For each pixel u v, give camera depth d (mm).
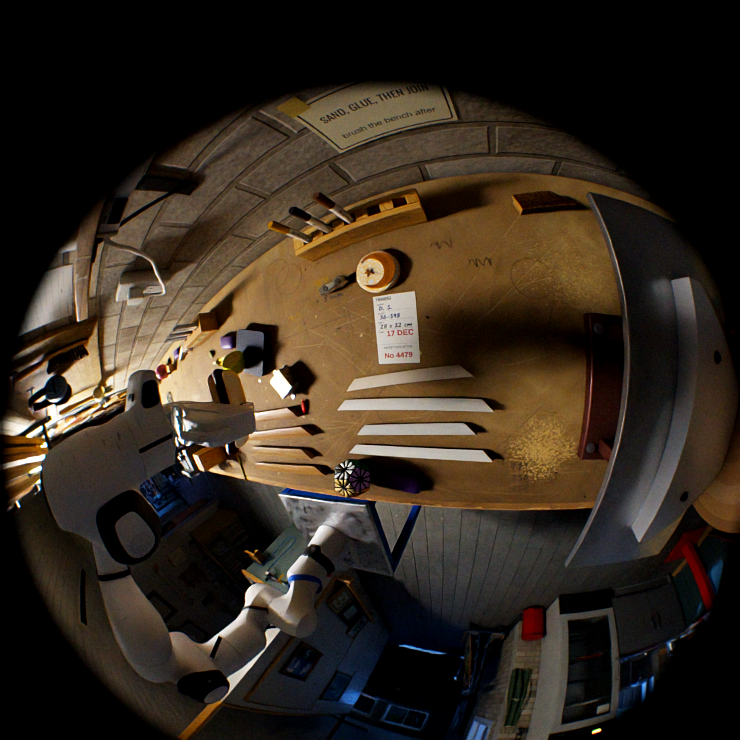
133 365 573
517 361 273
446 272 253
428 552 1785
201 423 197
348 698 1714
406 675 3722
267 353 433
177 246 172
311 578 553
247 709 560
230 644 287
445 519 1547
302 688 1100
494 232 192
